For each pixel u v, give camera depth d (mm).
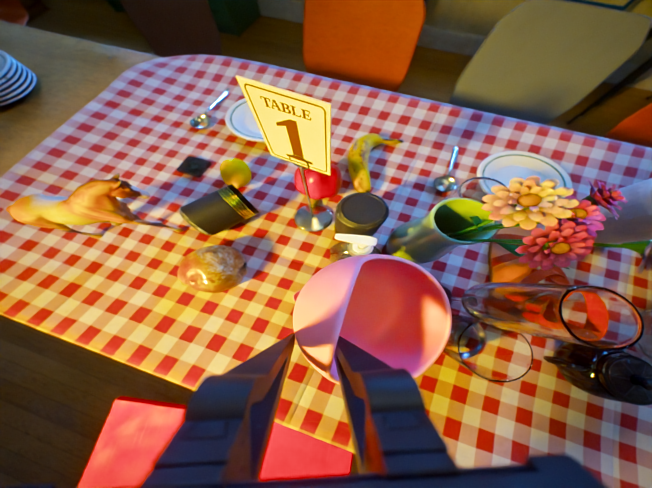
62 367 950
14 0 1002
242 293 347
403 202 397
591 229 119
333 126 452
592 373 262
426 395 299
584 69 590
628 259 361
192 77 495
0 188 393
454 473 53
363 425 90
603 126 1350
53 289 343
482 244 371
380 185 408
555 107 682
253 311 338
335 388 299
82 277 353
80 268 359
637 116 625
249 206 334
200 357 309
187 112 467
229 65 493
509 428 287
